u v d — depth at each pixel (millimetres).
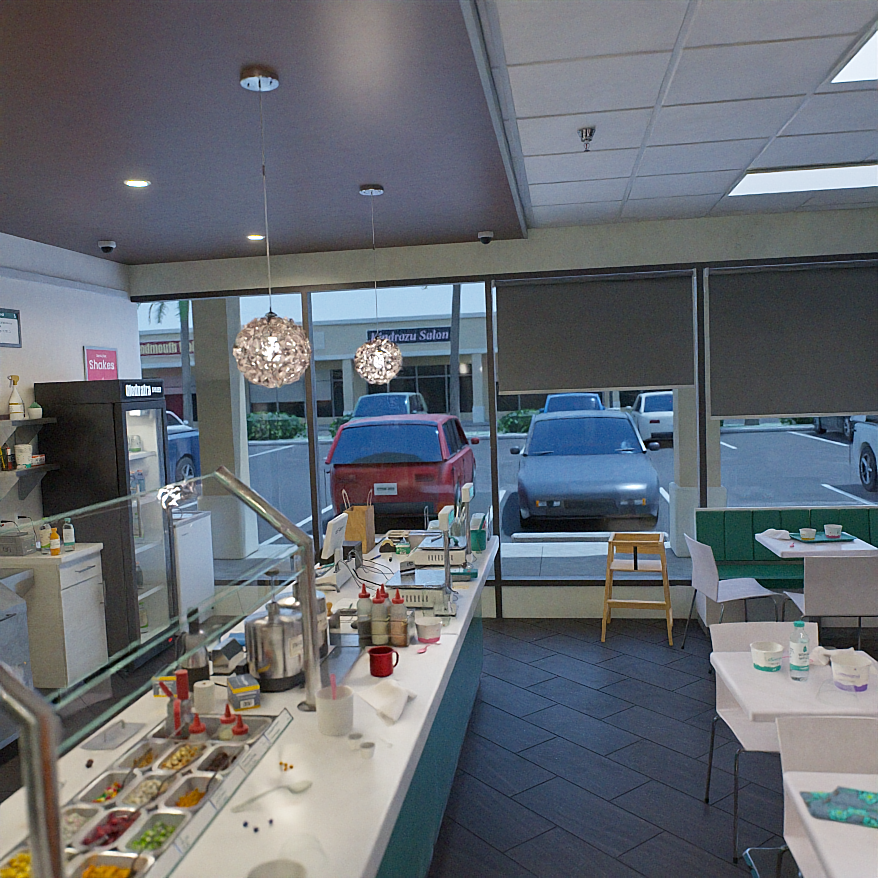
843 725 2452
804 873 2219
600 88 3164
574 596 6259
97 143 3386
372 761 2096
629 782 3693
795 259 5824
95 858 1702
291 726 2333
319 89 2880
